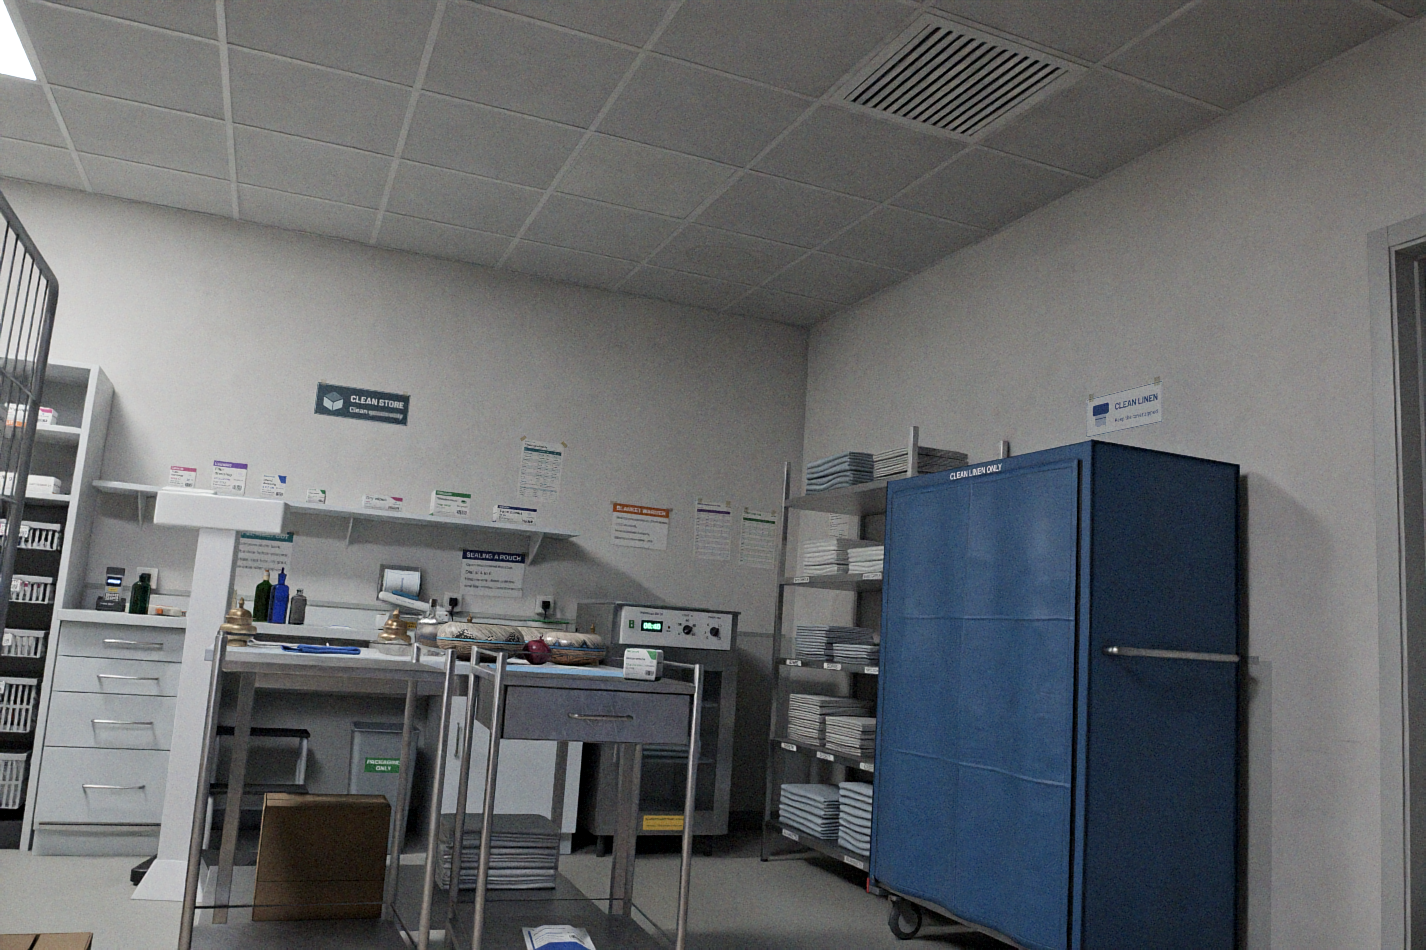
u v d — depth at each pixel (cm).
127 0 309.7
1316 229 299.4
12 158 429.0
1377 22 280.0
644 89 345.1
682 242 478.3
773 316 578.2
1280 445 302.5
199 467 467.3
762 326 584.7
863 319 540.4
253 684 250.8
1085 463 289.5
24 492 255.2
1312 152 303.4
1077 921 270.9
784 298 546.7
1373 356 277.7
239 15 315.0
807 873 453.7
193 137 400.6
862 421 528.9
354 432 494.8
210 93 364.9
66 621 390.9
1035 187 397.3
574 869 431.4
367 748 432.4
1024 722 294.8
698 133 373.2
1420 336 274.8
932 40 304.8
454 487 510.0
